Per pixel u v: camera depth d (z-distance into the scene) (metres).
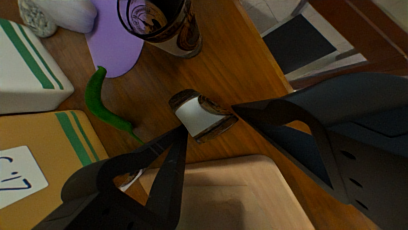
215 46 0.109
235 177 0.111
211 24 0.107
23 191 0.120
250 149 0.118
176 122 0.141
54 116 0.162
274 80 0.099
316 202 0.107
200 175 0.124
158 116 0.148
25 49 0.171
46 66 0.179
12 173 0.119
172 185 0.058
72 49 0.176
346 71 0.199
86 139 0.182
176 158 0.072
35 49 0.181
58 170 0.146
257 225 0.078
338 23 0.160
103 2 0.138
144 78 0.143
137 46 0.136
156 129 0.153
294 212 0.099
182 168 0.071
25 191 0.121
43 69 0.174
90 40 0.158
